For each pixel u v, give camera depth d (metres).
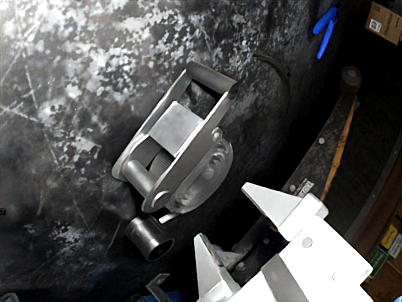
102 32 0.138
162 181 0.186
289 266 0.104
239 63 0.255
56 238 0.208
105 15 0.131
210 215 0.464
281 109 0.414
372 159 0.752
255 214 0.771
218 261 0.152
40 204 0.175
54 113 0.146
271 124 0.418
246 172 0.464
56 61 0.127
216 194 0.421
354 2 0.419
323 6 0.318
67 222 0.209
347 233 0.683
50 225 0.194
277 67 0.301
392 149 0.734
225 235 0.653
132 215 0.279
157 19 0.159
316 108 0.595
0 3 0.080
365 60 0.896
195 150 0.194
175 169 0.189
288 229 0.124
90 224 0.235
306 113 0.547
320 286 0.088
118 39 0.149
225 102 0.185
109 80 0.163
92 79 0.153
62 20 0.114
